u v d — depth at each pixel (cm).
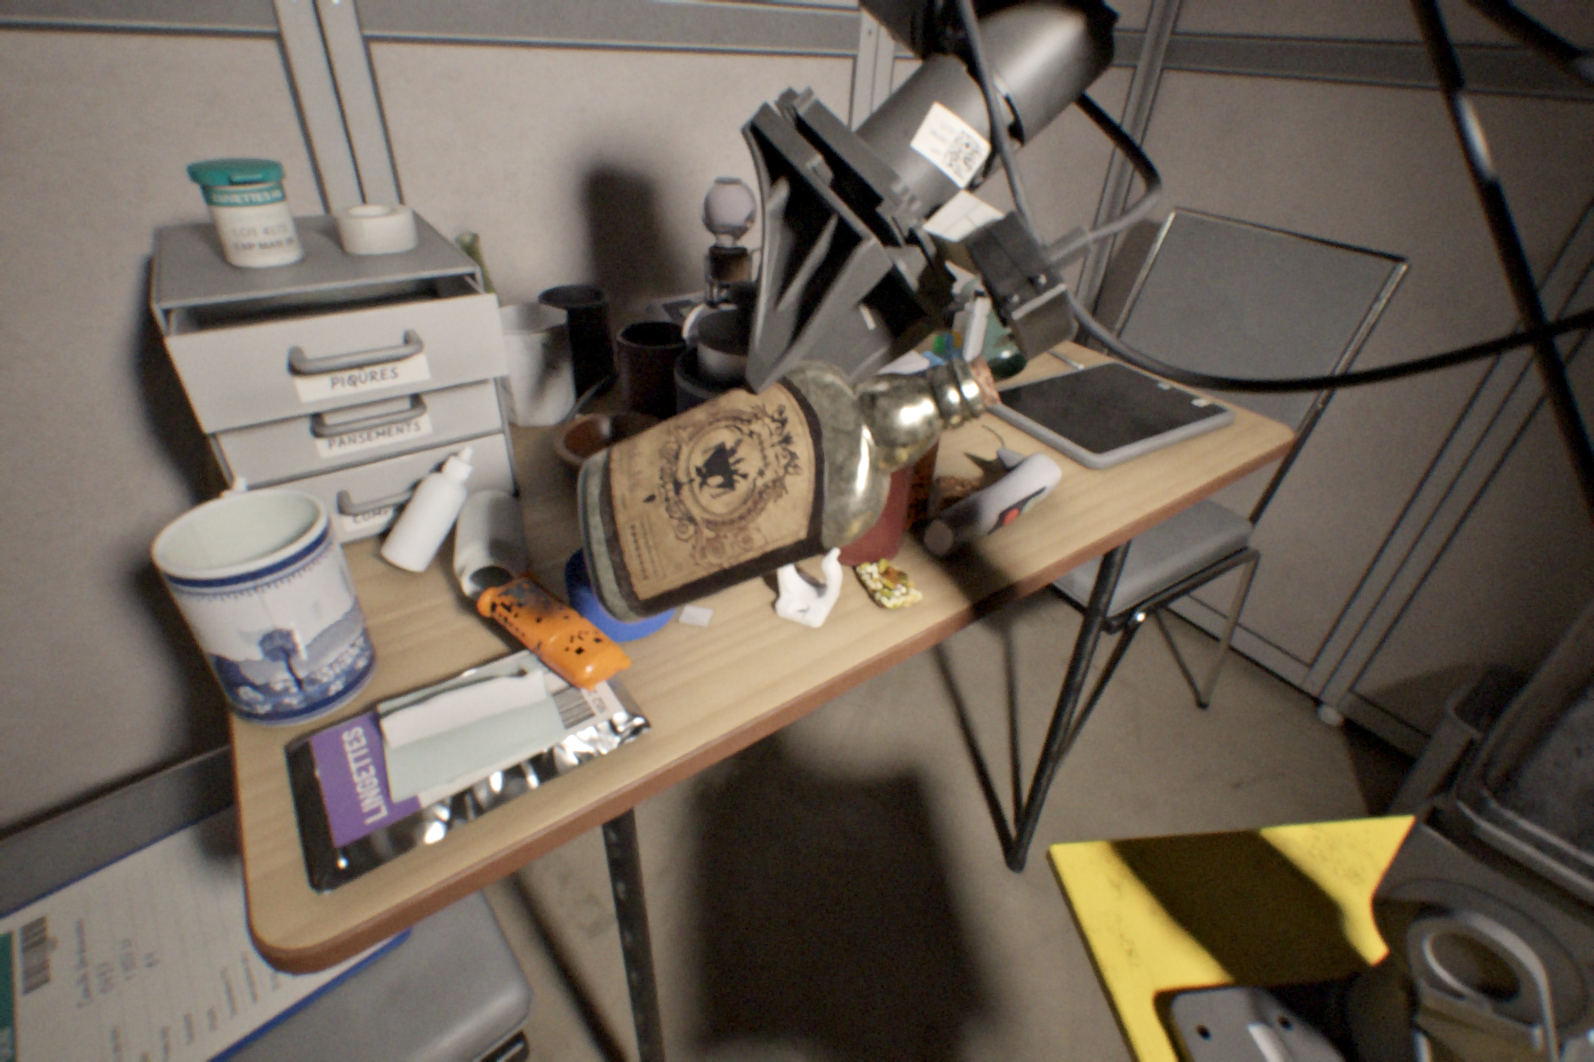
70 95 60.1
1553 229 100.6
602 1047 92.3
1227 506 148.2
